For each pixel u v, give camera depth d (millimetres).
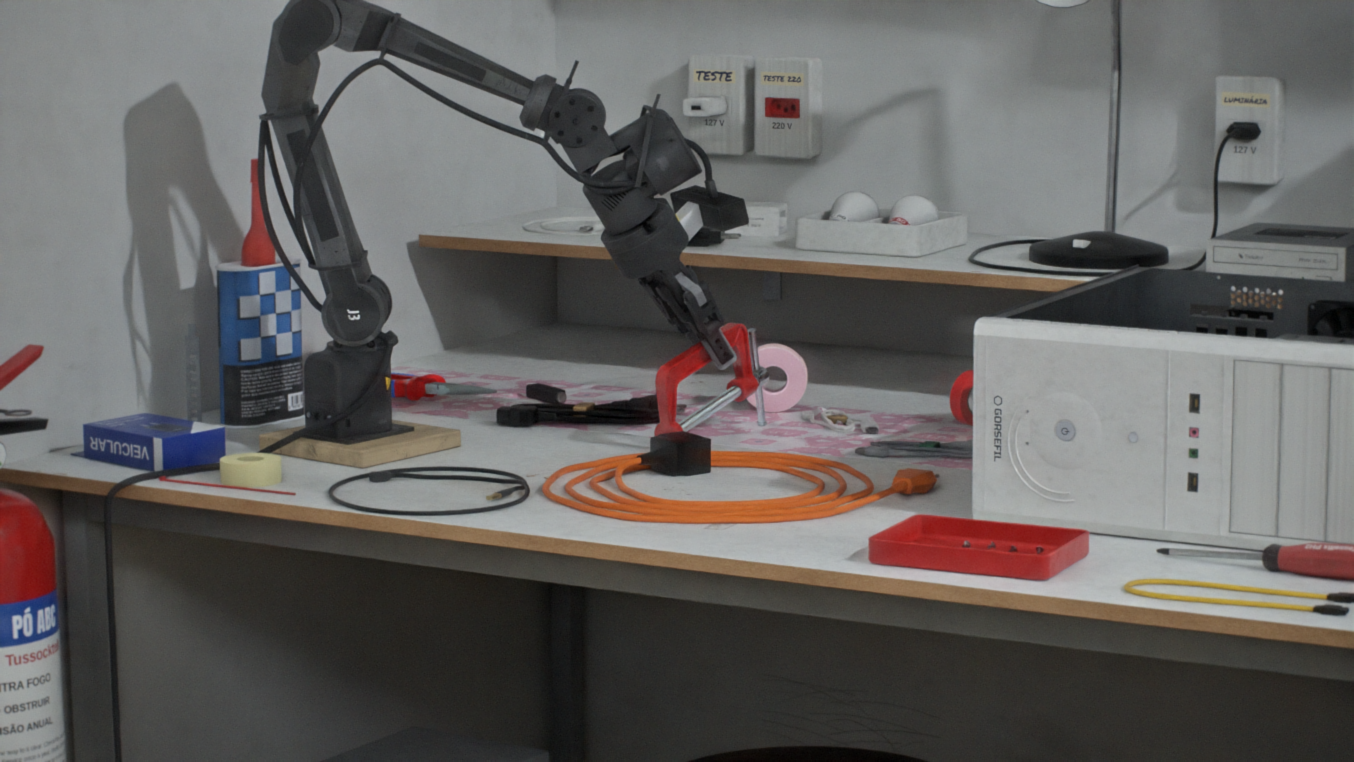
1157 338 2732
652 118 3109
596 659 4050
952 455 3127
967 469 3075
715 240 3551
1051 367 2781
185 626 3389
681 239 3145
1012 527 2736
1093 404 2767
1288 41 3492
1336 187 3490
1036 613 2671
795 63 3756
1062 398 2779
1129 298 3135
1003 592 2590
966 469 3078
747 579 2802
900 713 3849
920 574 2646
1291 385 2675
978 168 3697
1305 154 3502
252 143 3429
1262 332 3356
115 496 3031
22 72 3091
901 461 3114
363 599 3679
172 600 3366
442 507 2914
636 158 3117
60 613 3205
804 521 2851
